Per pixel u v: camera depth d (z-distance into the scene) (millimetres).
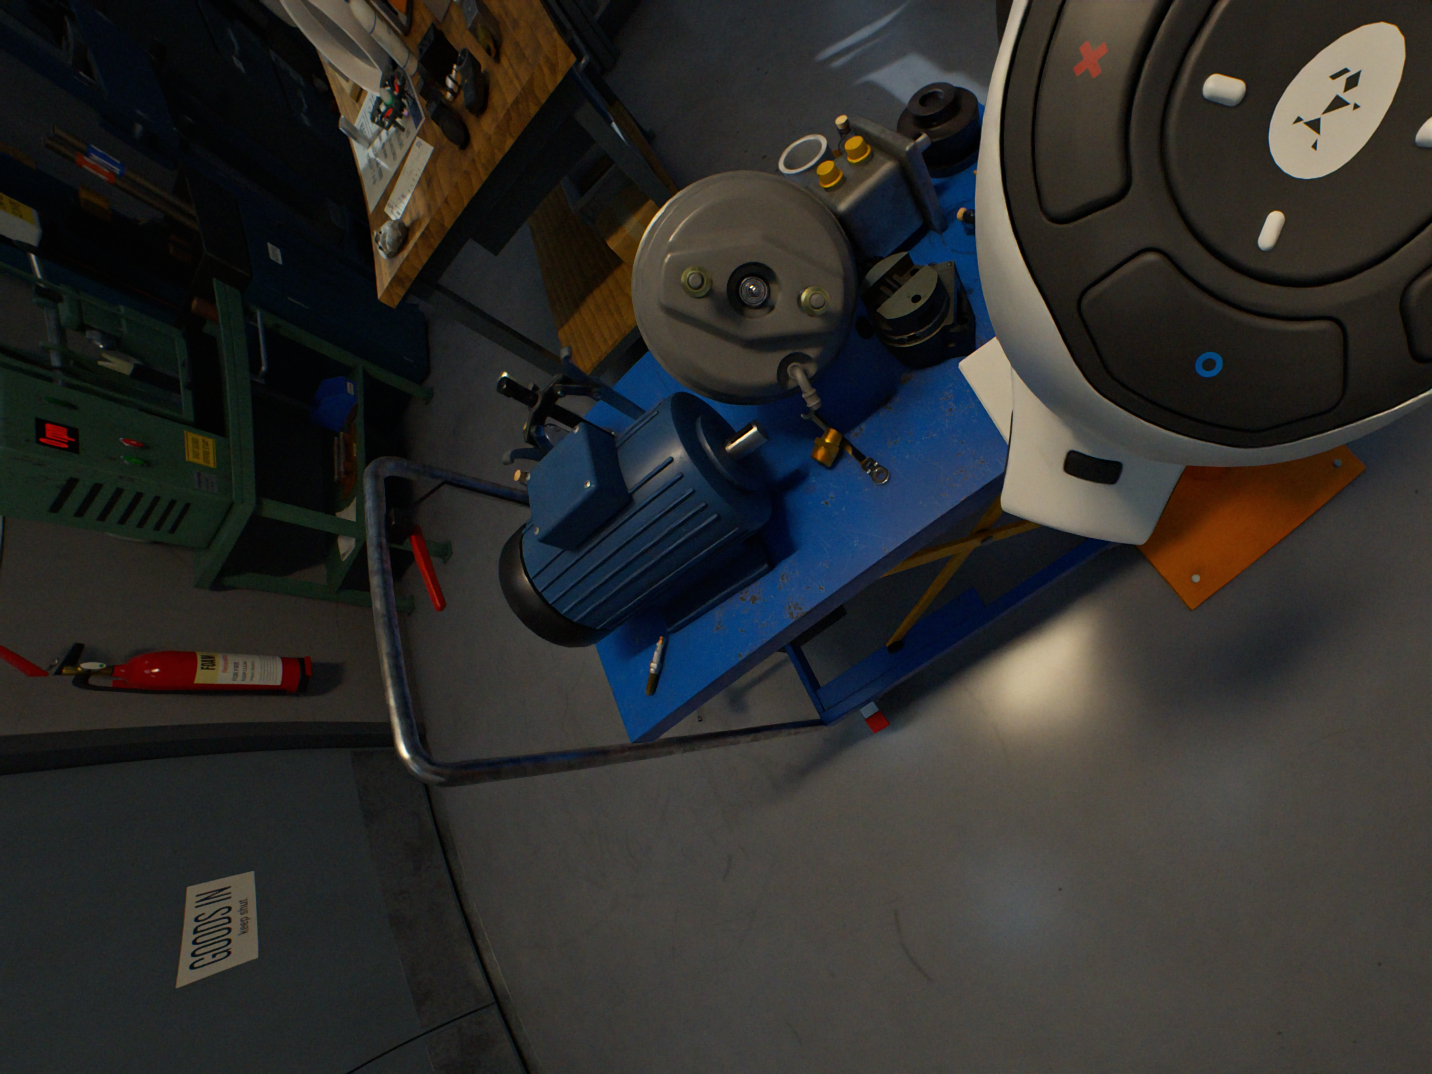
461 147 936
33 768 1255
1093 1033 1091
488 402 2204
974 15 1467
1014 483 210
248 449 1482
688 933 1502
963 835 1247
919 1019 1236
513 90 870
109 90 2049
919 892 1270
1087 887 1137
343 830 1679
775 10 1845
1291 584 1044
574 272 1717
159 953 1227
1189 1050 1010
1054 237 57
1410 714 929
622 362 1844
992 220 62
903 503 551
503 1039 1760
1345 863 948
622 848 1619
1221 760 1066
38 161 2039
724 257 378
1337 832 962
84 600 1384
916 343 508
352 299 2209
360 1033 1400
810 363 471
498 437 2122
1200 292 54
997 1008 1174
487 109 908
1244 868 1024
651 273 384
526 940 1783
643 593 537
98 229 1802
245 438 1491
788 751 1431
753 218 378
